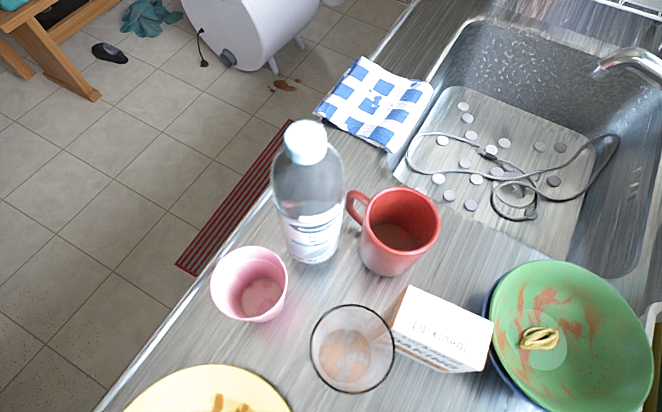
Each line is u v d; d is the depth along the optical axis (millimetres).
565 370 364
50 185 1494
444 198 676
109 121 1654
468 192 686
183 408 355
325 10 2060
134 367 379
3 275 1320
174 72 1806
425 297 308
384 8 2082
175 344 392
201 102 1721
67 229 1408
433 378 383
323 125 536
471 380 384
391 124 519
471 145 737
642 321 402
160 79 1782
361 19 2032
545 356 373
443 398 375
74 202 1462
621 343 348
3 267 1334
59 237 1392
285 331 402
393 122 522
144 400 351
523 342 371
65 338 1227
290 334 400
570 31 648
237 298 398
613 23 667
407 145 704
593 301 368
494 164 717
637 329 339
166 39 1914
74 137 1608
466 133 744
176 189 1502
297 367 385
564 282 377
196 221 1438
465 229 465
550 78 692
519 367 359
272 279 417
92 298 1290
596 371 352
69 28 1592
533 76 706
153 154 1578
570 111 724
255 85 1781
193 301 414
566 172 712
